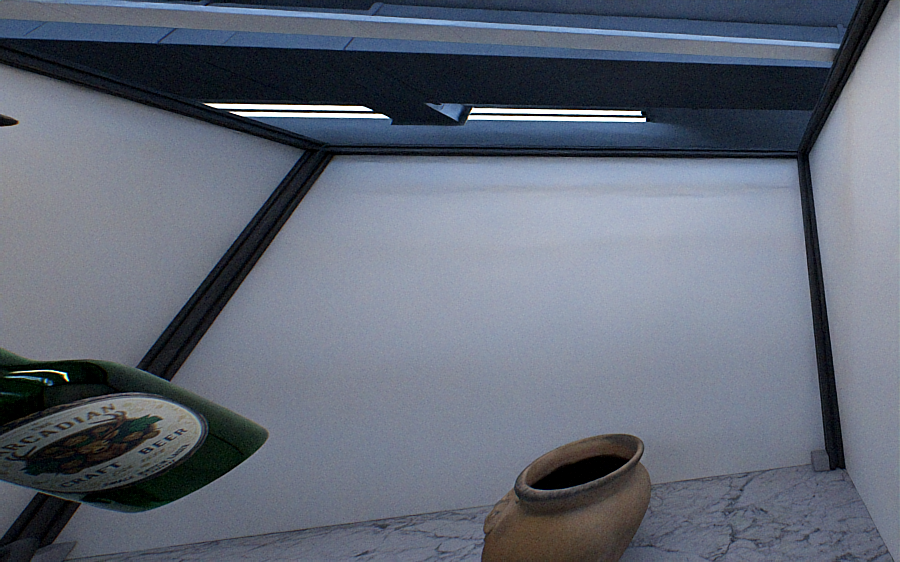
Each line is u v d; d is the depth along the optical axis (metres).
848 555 0.402
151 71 0.996
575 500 0.364
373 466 0.527
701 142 2.259
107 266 0.507
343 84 1.097
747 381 0.647
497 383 0.598
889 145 0.396
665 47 0.491
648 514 0.487
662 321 0.681
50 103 0.466
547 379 0.610
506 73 1.077
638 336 0.662
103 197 0.504
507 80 1.114
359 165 0.762
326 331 0.604
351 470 0.522
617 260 0.729
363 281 0.650
